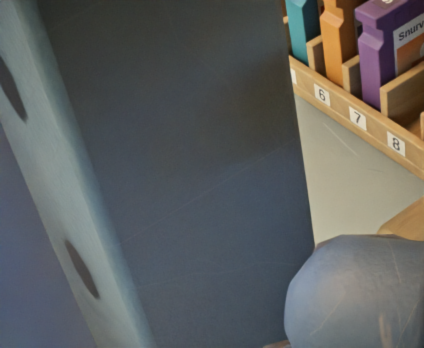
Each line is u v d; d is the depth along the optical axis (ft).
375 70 1.677
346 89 1.771
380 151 1.746
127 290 0.432
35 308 1.014
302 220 0.483
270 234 0.473
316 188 1.702
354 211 1.642
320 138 1.802
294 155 0.453
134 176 0.396
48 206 0.479
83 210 0.408
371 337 0.230
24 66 0.362
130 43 0.359
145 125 0.385
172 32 0.369
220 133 0.414
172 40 0.371
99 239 0.412
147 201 0.408
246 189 0.444
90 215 0.401
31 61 0.348
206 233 0.443
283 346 0.304
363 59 1.691
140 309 0.443
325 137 1.802
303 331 0.241
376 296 0.231
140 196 0.404
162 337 0.463
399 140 1.662
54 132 0.377
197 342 0.483
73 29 0.340
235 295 0.482
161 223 0.421
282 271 0.496
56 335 1.060
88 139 0.371
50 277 1.026
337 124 1.825
